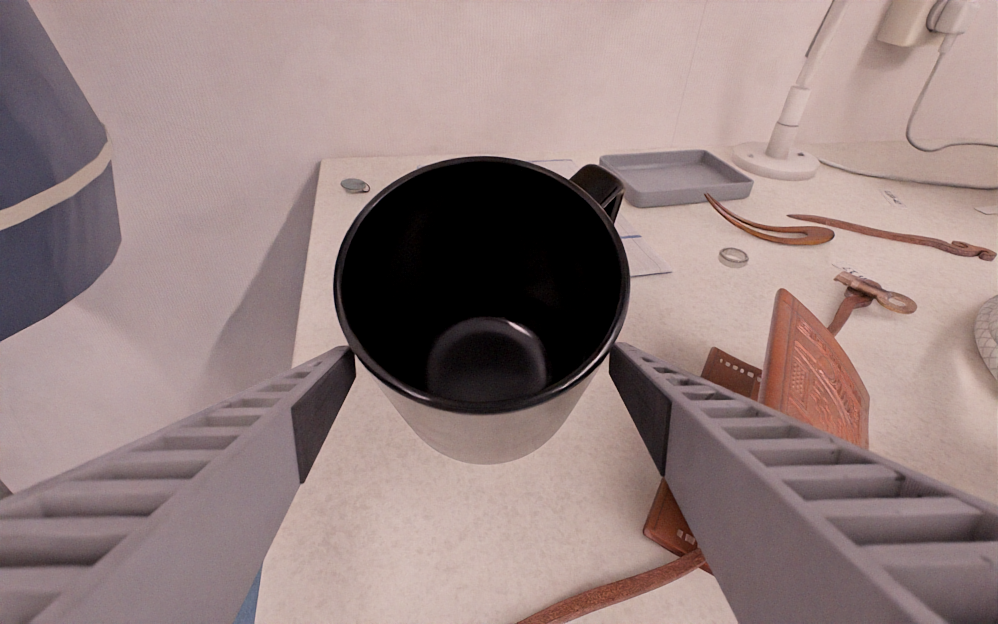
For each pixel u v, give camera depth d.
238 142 0.579
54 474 0.816
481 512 0.260
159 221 0.614
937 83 0.718
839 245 0.496
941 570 0.058
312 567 0.235
